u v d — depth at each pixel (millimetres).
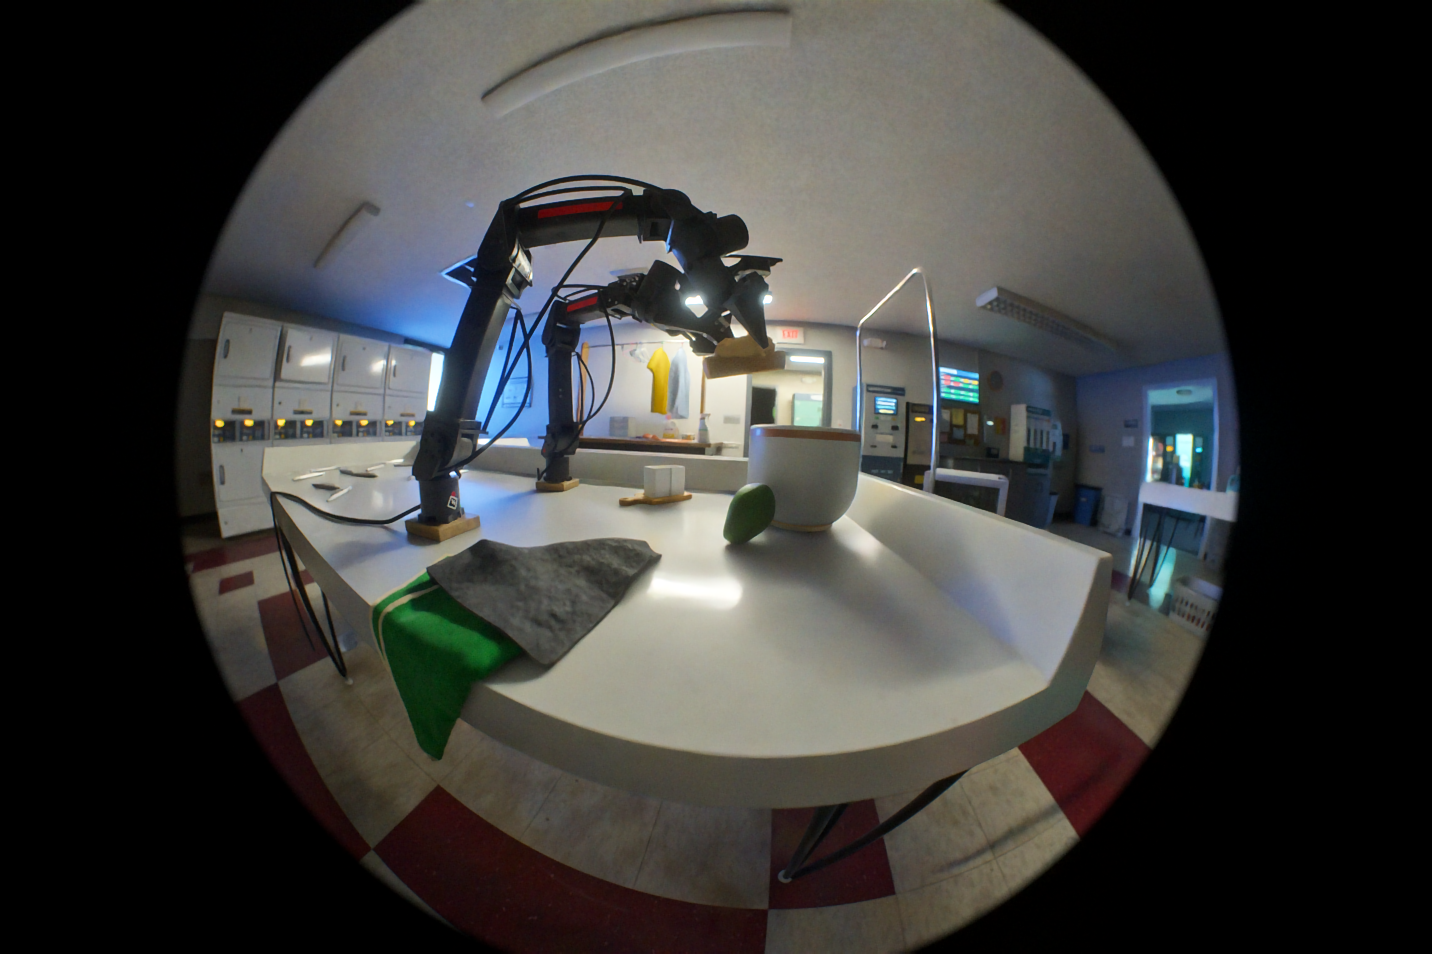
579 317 604
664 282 471
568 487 654
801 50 412
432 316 2572
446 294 2154
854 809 382
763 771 91
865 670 143
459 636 126
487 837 207
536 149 862
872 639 173
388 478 526
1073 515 2374
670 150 1011
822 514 408
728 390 3475
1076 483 2511
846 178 1070
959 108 408
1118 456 1660
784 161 1041
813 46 383
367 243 971
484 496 510
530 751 104
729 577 287
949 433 3025
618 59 445
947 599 207
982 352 2864
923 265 1659
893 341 3104
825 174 1078
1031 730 69
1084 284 888
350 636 569
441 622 133
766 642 182
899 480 2786
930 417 2755
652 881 217
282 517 177
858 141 804
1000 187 683
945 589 219
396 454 833
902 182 971
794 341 3267
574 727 101
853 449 406
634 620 202
